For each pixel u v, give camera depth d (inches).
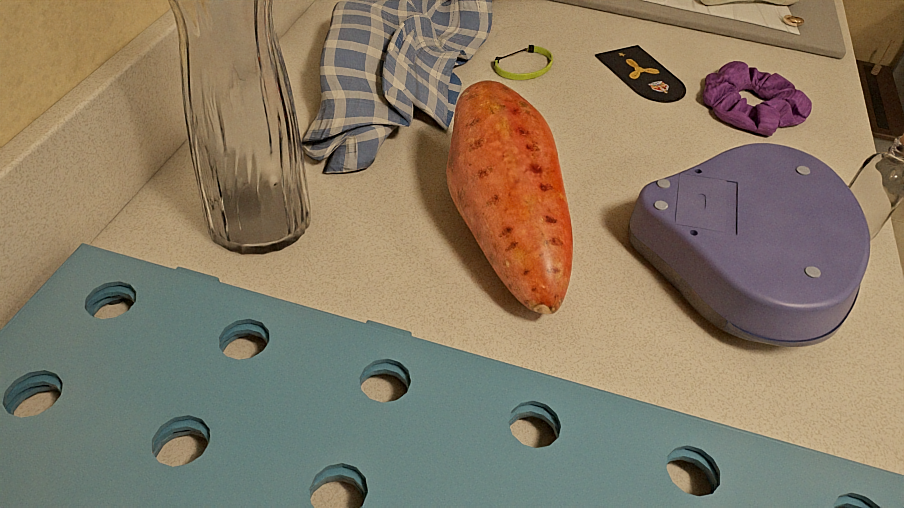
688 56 30.76
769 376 19.28
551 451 16.12
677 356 19.50
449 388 17.05
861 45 85.98
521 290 19.01
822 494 15.93
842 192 20.95
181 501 14.64
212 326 17.73
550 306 18.83
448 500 15.12
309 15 30.53
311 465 15.41
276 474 15.21
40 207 18.16
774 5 33.63
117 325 17.52
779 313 18.20
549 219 19.19
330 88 24.19
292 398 16.51
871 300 21.57
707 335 20.10
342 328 18.01
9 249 17.50
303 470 15.32
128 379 16.50
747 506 15.59
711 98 27.68
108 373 16.57
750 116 27.37
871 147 27.15
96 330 17.36
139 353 17.01
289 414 16.22
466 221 20.69
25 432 15.40
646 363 19.25
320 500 15.90
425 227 22.17
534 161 19.81
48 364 16.60
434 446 15.96
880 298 21.66
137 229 21.12
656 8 32.56
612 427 16.67
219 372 16.83
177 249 20.70
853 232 19.77
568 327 19.89
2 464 14.87
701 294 19.78
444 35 29.68
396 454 15.76
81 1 18.73
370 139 23.36
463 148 20.43
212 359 17.06
